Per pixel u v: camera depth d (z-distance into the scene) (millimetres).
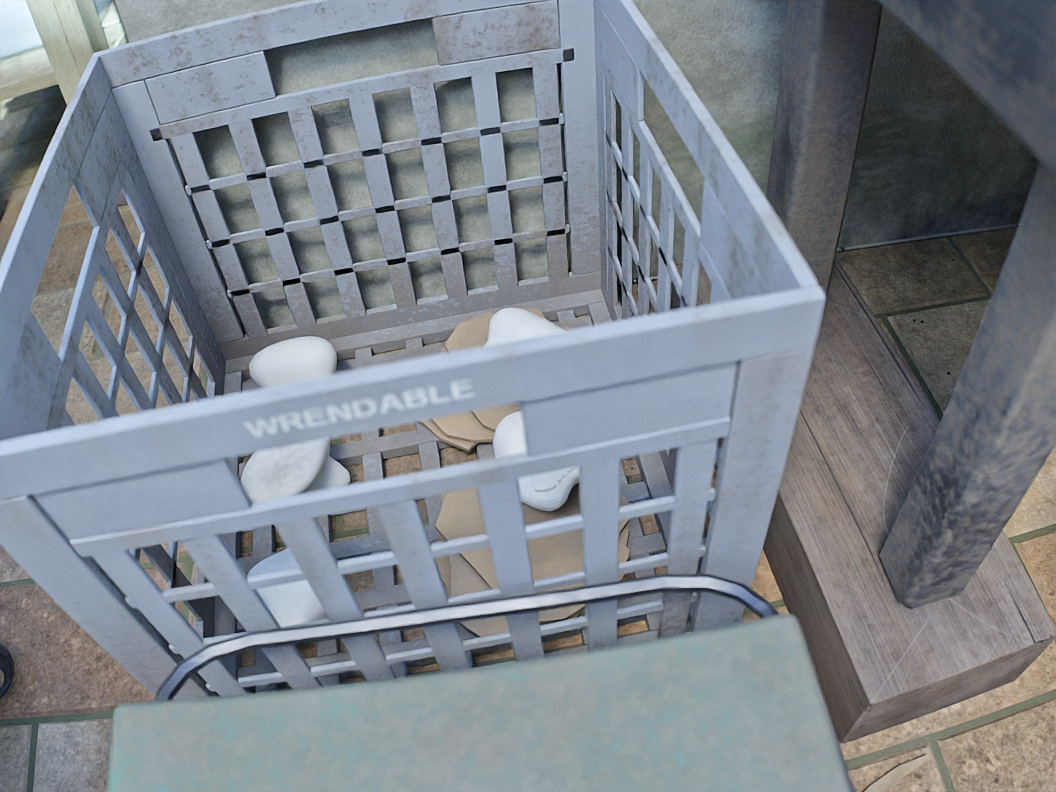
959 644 441
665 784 265
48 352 375
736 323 299
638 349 299
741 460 364
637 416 331
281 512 331
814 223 538
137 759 275
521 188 658
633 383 316
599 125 599
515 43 548
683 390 325
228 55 509
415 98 563
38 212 381
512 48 550
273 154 593
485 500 353
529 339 292
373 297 711
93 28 754
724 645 296
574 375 303
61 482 290
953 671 431
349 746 279
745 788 261
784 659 291
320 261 673
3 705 512
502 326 630
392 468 635
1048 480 588
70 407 694
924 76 636
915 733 477
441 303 705
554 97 584
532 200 669
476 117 586
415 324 713
